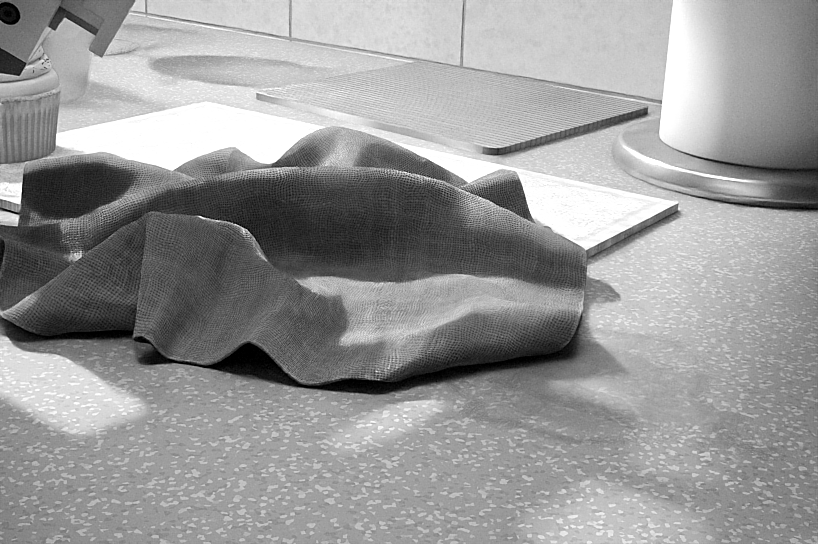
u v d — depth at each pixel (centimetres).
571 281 47.7
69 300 41.8
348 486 33.9
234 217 48.0
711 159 62.6
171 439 36.0
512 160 66.1
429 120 72.0
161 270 41.4
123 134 66.4
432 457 35.6
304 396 38.9
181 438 36.1
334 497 33.3
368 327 43.4
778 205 59.8
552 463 35.6
